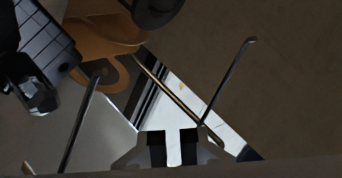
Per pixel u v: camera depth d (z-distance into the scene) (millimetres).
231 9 1204
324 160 185
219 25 1241
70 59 341
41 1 423
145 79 1581
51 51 316
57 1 438
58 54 324
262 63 1174
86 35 873
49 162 1207
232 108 1267
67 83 1500
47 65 324
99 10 758
